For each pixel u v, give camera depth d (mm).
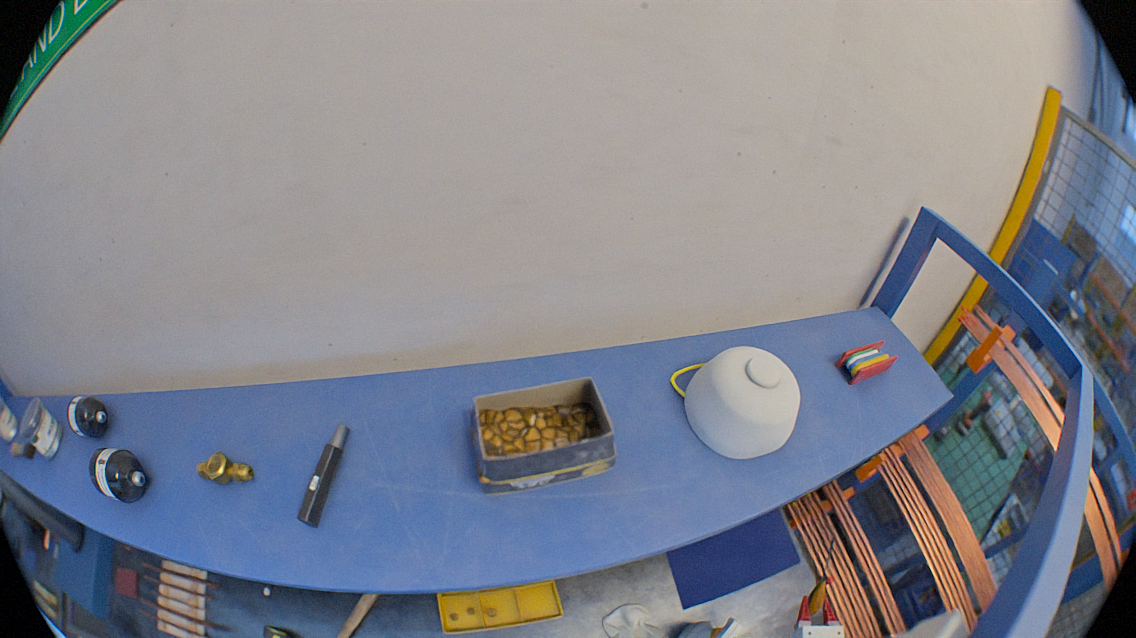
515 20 202
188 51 120
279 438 275
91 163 112
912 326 728
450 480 274
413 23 185
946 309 757
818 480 278
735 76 258
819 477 280
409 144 249
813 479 279
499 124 257
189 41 114
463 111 243
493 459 237
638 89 258
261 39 148
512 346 424
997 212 503
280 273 285
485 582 214
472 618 628
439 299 357
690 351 401
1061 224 905
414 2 174
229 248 248
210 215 220
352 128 225
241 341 319
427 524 243
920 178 377
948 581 413
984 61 218
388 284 329
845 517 1004
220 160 195
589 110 264
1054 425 250
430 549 228
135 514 155
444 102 234
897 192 388
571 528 252
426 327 376
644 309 432
